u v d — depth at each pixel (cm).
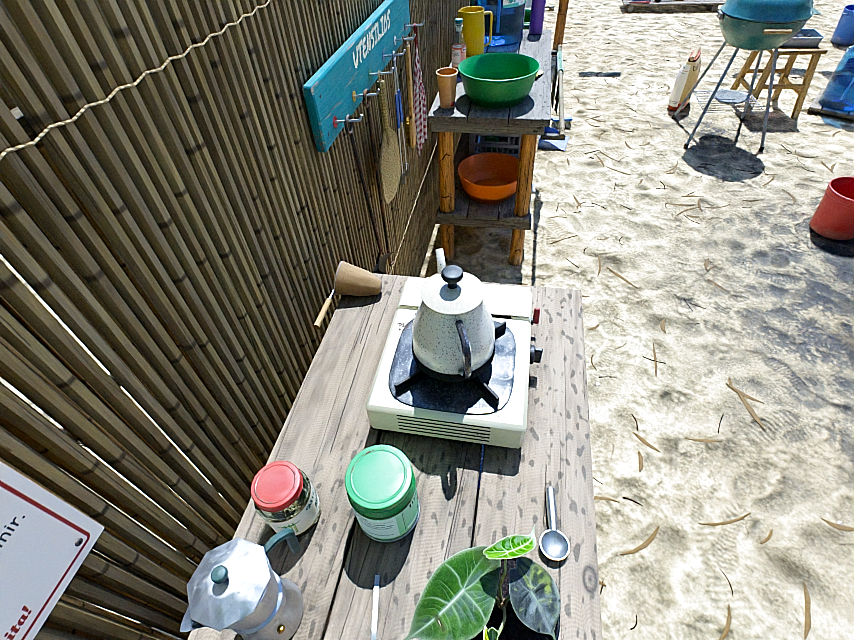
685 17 520.7
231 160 72.7
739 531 146.4
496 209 223.9
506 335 87.6
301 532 71.2
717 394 181.4
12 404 43.4
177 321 64.3
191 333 68.4
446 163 205.8
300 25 89.9
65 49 45.3
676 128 336.9
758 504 152.1
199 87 64.5
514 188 222.2
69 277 47.9
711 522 148.7
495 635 49.7
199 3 62.4
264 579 52.8
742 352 194.5
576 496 74.9
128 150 53.3
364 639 63.0
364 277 106.1
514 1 229.8
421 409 77.6
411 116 158.9
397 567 68.9
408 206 197.3
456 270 68.9
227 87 70.0
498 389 79.3
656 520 150.0
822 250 236.8
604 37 487.3
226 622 50.1
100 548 55.7
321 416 87.7
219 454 77.9
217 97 68.0
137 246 56.6
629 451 167.2
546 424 84.2
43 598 46.4
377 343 99.6
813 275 225.1
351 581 68.0
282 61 85.3
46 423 46.9
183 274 64.5
